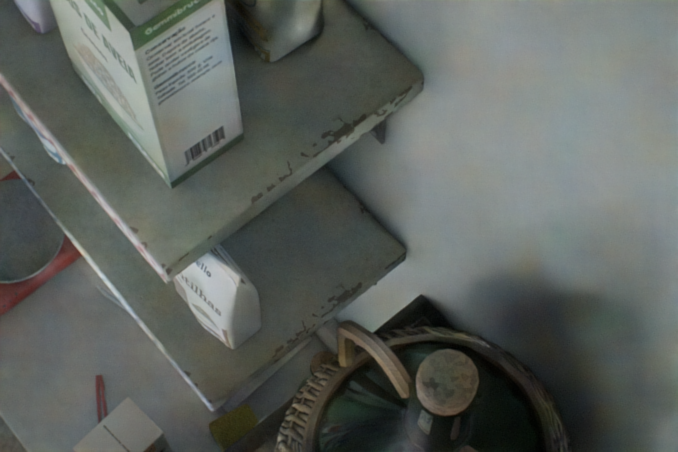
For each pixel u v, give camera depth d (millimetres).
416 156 1050
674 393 916
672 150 711
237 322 1113
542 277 990
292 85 920
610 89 727
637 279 853
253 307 1113
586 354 1014
